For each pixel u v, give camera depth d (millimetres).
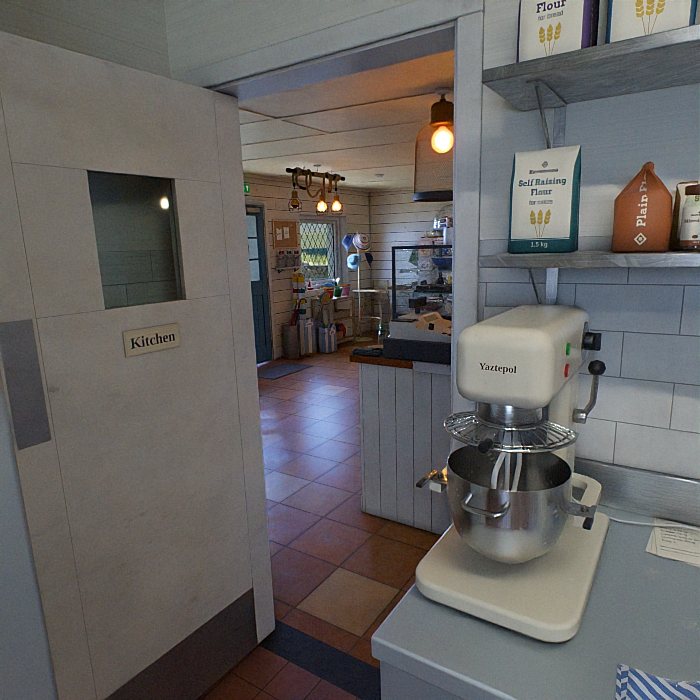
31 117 1174
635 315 1079
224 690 1796
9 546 735
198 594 1719
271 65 1435
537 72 860
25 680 771
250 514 1886
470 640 793
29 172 1181
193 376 1617
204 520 1709
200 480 1679
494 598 825
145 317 1459
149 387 1491
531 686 708
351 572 2421
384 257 8749
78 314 1304
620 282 1082
